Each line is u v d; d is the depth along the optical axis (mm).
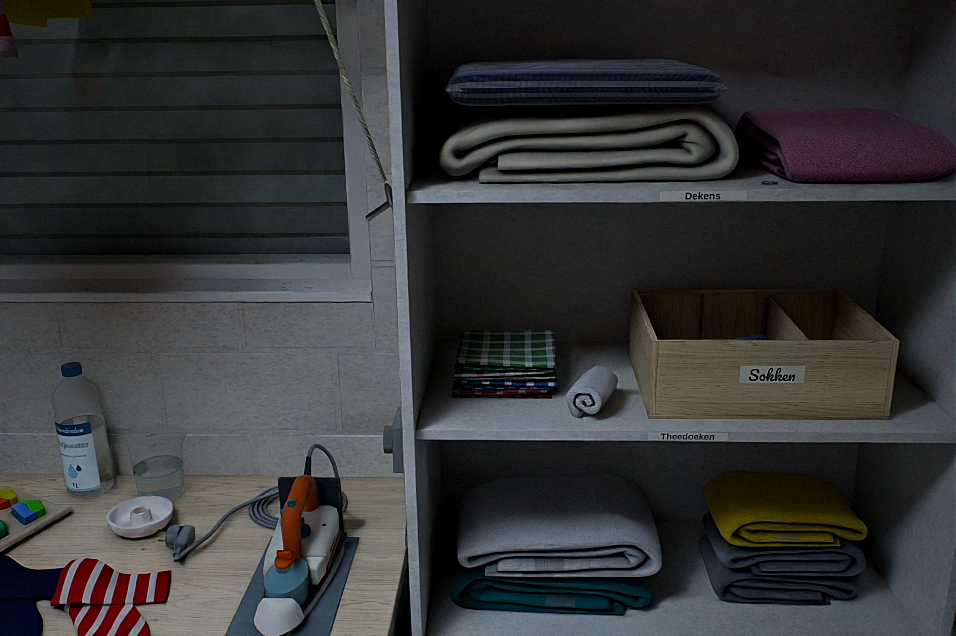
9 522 1602
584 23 1479
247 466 1776
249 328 1687
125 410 1750
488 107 1402
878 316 1594
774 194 1183
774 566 1473
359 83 1618
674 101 1195
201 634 1324
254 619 1320
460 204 1581
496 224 1589
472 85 1179
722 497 1528
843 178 1197
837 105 1501
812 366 1295
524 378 1393
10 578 1423
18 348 1722
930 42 1392
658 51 1487
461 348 1448
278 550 1355
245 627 1332
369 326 1674
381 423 1734
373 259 1634
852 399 1308
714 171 1232
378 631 1324
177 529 1529
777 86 1496
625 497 1577
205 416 1746
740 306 1522
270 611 1299
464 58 1505
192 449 1770
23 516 1595
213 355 1706
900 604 1496
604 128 1224
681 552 1648
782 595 1493
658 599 1518
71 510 1663
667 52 1487
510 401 1399
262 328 1685
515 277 1617
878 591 1530
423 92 1422
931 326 1389
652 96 1185
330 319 1674
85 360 1721
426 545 1469
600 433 1299
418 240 1352
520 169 1236
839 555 1469
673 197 1189
